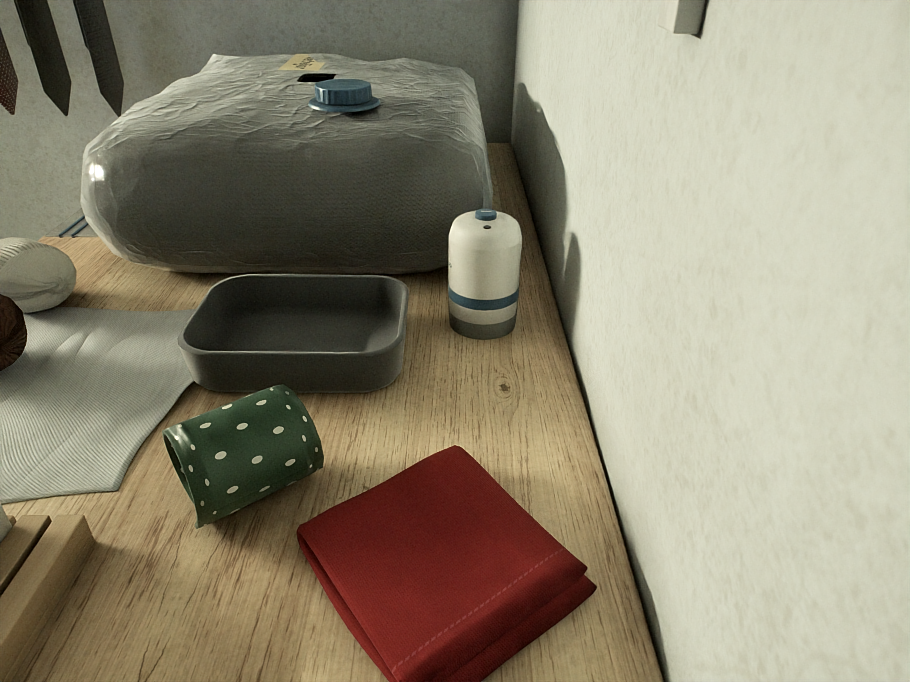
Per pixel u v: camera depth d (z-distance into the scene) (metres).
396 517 0.371
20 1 0.916
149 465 0.434
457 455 0.414
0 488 0.415
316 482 0.421
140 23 1.029
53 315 0.596
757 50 0.227
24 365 0.530
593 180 0.480
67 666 0.318
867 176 0.167
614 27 0.423
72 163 1.145
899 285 0.155
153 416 0.473
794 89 0.202
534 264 0.697
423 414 0.481
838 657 0.180
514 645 0.317
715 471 0.260
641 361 0.358
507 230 0.526
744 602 0.235
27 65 1.062
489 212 0.541
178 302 0.620
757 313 0.225
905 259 0.153
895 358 0.156
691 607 0.285
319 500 0.408
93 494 0.412
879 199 0.163
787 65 0.207
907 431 0.152
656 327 0.333
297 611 0.343
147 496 0.411
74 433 0.459
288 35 1.038
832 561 0.182
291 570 0.364
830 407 0.182
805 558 0.195
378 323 0.581
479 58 1.057
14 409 0.482
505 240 0.524
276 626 0.335
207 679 0.312
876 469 0.163
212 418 0.378
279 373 0.485
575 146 0.549
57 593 0.346
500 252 0.526
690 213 0.287
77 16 0.935
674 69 0.309
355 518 0.370
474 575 0.338
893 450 0.157
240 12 1.021
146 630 0.334
